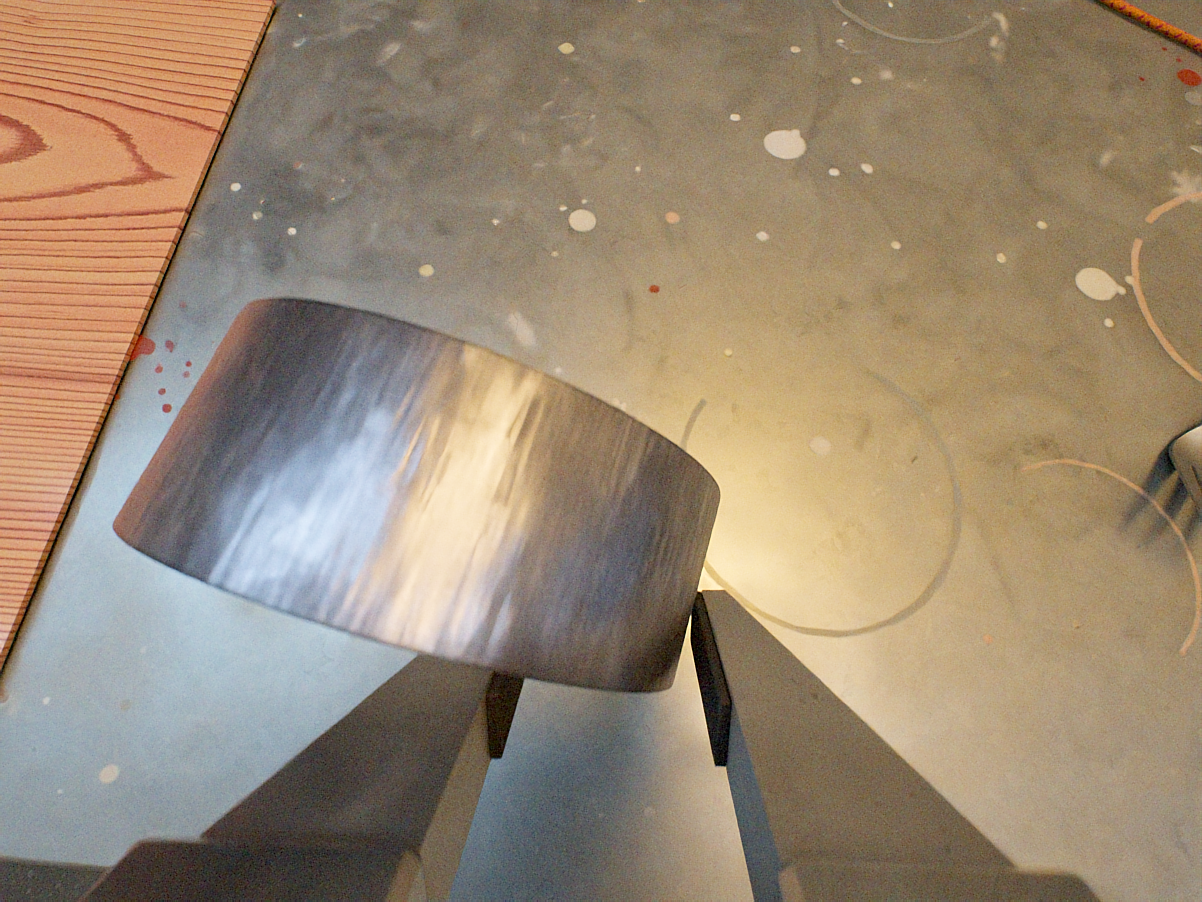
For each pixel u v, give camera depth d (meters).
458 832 0.064
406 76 0.216
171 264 0.186
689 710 0.151
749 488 0.171
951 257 0.200
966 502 0.172
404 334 0.064
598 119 0.213
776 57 0.227
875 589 0.163
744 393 0.180
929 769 0.149
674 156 0.209
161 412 0.171
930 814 0.056
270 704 0.147
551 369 0.180
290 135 0.205
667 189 0.204
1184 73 0.232
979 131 0.219
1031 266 0.200
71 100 0.201
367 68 0.216
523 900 0.137
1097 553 0.169
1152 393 0.187
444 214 0.197
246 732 0.145
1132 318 0.195
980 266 0.199
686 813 0.144
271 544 0.056
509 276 0.190
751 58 0.226
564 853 0.140
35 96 0.201
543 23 0.227
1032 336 0.191
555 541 0.064
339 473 0.058
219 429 0.064
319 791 0.058
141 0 0.218
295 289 0.185
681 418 0.177
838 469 0.174
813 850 0.052
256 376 0.065
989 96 0.225
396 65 0.217
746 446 0.175
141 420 0.170
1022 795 0.148
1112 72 0.232
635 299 0.190
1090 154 0.218
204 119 0.201
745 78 0.223
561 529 0.064
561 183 0.203
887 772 0.061
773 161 0.210
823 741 0.066
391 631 0.055
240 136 0.204
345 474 0.058
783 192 0.206
